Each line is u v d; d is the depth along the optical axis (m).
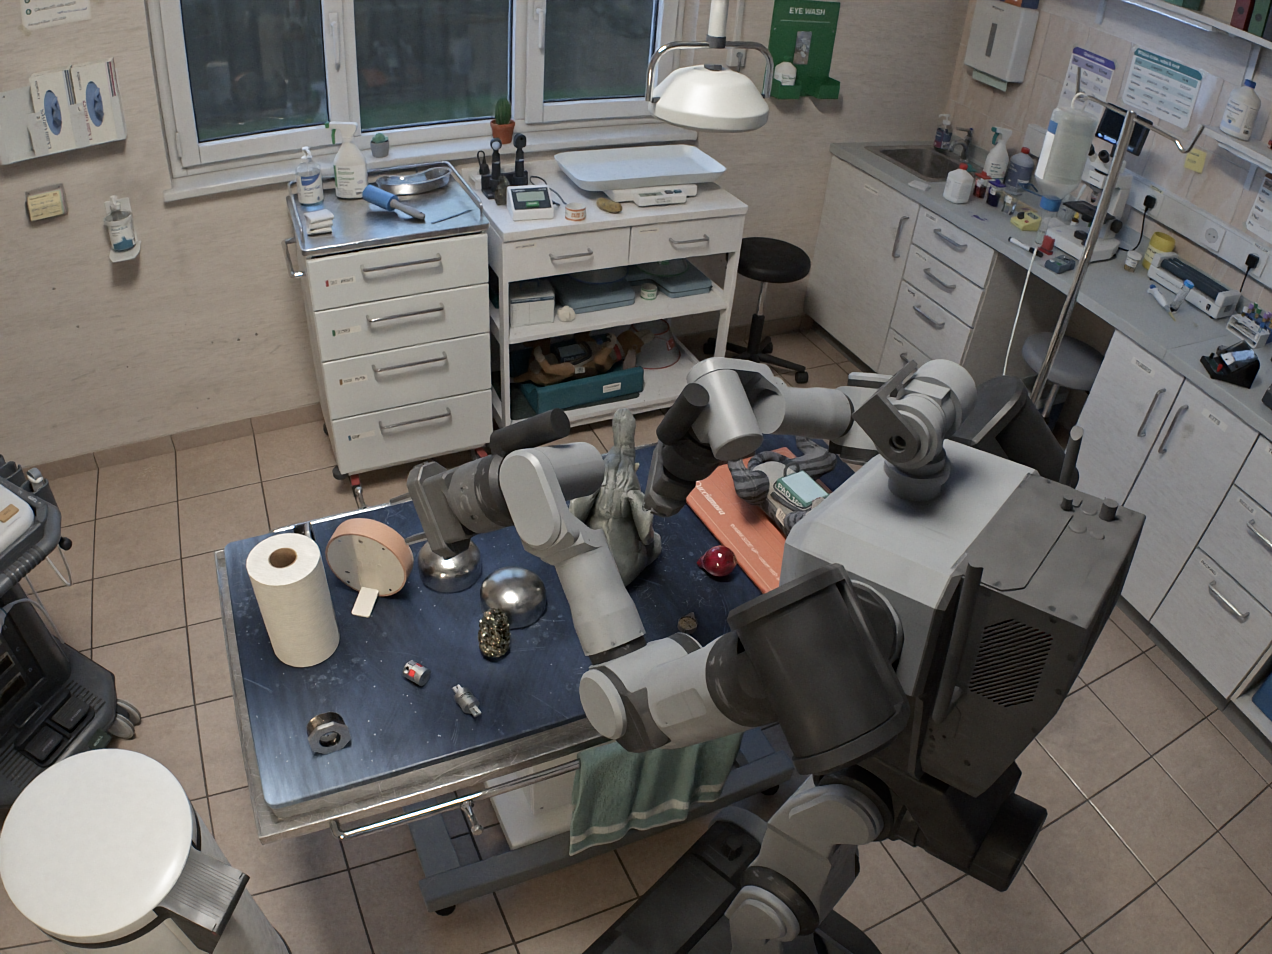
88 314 2.509
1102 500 0.777
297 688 1.324
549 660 1.417
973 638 0.718
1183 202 2.548
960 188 2.881
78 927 1.012
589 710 0.905
